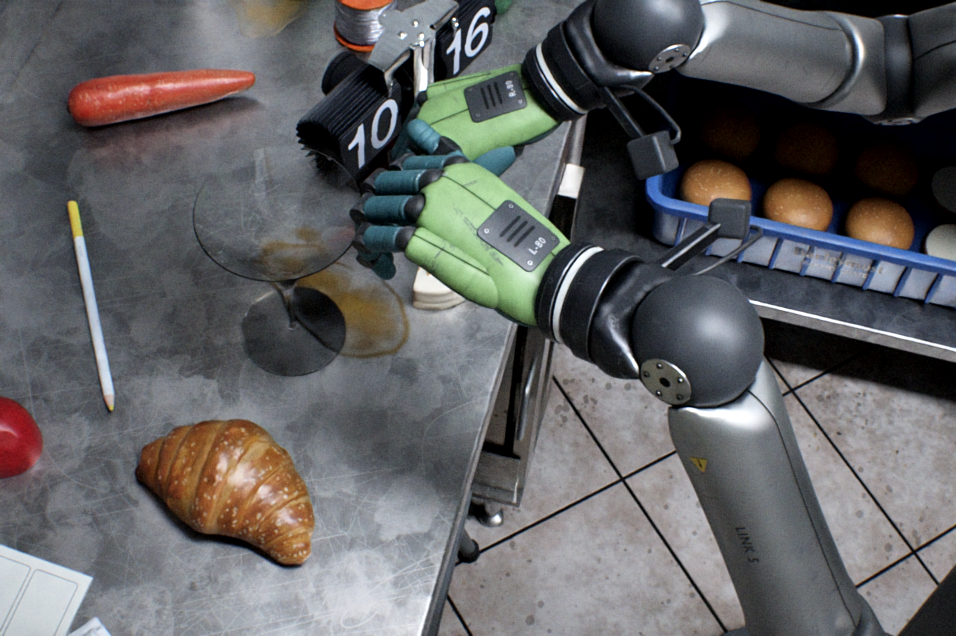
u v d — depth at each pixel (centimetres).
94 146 117.8
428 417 105.1
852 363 215.7
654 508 200.7
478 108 98.5
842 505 202.2
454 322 109.8
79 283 110.1
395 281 111.6
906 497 203.3
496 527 198.0
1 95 119.7
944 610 114.7
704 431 76.6
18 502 99.5
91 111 116.0
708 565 196.2
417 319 109.8
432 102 100.4
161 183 115.9
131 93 116.6
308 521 97.5
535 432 183.5
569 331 78.2
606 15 94.1
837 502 202.4
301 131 107.9
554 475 202.9
